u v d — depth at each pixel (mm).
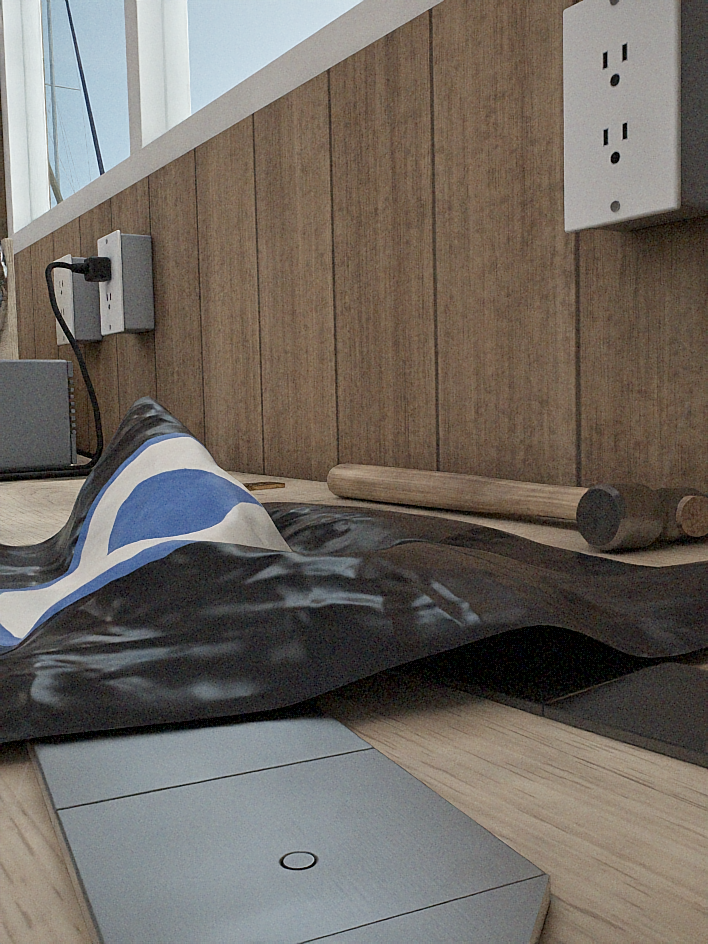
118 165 1258
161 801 159
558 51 575
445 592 237
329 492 733
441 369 689
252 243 927
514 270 619
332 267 806
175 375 1111
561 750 189
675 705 205
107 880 133
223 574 244
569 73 509
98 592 257
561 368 589
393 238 730
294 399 875
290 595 232
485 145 635
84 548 378
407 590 236
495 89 624
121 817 154
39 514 629
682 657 253
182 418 1101
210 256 1010
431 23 675
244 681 208
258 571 242
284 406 892
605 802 164
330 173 800
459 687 228
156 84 1204
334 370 813
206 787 165
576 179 510
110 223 1268
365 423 778
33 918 131
